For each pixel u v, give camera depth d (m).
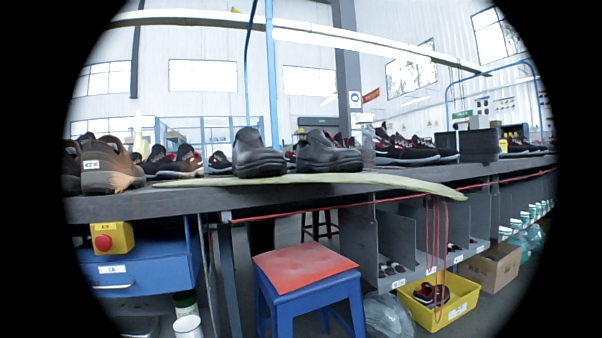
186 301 0.635
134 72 8.059
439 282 1.197
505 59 4.707
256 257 0.746
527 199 1.151
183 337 0.525
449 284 1.146
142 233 0.672
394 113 8.831
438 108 6.886
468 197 1.060
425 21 6.840
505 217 1.070
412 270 0.789
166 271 0.483
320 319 0.928
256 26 1.354
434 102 6.986
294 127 10.873
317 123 10.907
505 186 1.392
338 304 1.157
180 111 9.009
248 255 1.891
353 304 0.637
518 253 1.128
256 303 0.767
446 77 6.466
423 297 0.990
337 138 1.395
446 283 1.165
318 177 0.489
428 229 0.914
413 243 0.781
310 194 0.603
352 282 0.639
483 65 5.315
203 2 9.104
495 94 5.124
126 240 0.441
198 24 1.254
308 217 3.086
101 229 0.414
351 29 4.016
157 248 0.538
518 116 4.653
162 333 0.609
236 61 9.797
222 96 9.620
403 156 0.874
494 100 5.168
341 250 0.947
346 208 0.880
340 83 4.178
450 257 0.858
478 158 0.905
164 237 0.630
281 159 0.527
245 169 0.520
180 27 8.821
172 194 0.481
